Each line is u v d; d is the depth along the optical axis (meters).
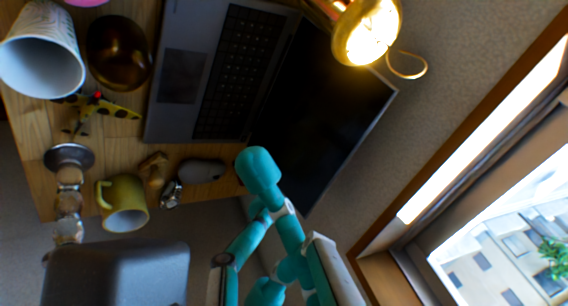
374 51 0.340
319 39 0.508
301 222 0.830
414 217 0.590
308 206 0.601
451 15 0.450
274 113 0.618
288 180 0.627
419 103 0.503
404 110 0.529
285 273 0.198
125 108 0.548
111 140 0.584
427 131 0.493
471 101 0.432
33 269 0.850
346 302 0.111
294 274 0.193
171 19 0.457
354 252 0.641
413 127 0.515
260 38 0.534
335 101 0.509
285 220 0.194
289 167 0.617
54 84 0.384
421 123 0.502
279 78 0.589
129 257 0.060
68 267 0.059
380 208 0.587
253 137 0.680
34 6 0.376
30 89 0.365
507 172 0.507
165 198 0.706
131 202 0.611
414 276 0.651
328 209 0.726
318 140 0.551
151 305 0.065
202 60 0.522
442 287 0.616
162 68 0.506
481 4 0.415
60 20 0.375
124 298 0.058
